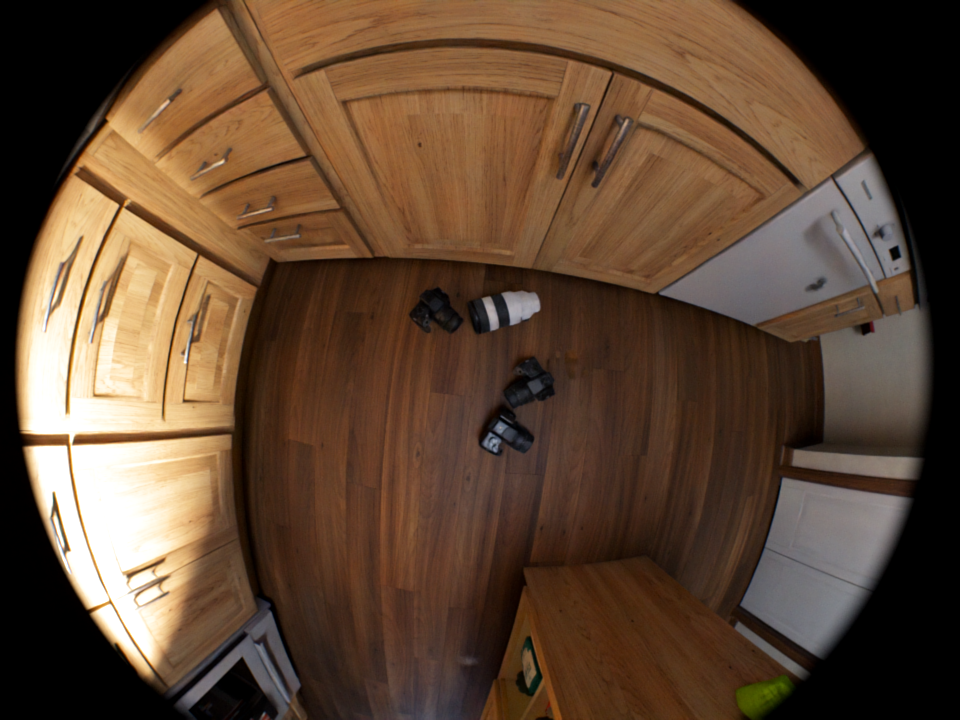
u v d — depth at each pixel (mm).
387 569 689
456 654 626
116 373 210
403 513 722
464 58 160
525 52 146
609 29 89
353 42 119
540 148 301
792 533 498
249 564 636
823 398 700
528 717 249
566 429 763
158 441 326
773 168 146
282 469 732
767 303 513
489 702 432
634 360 794
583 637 357
